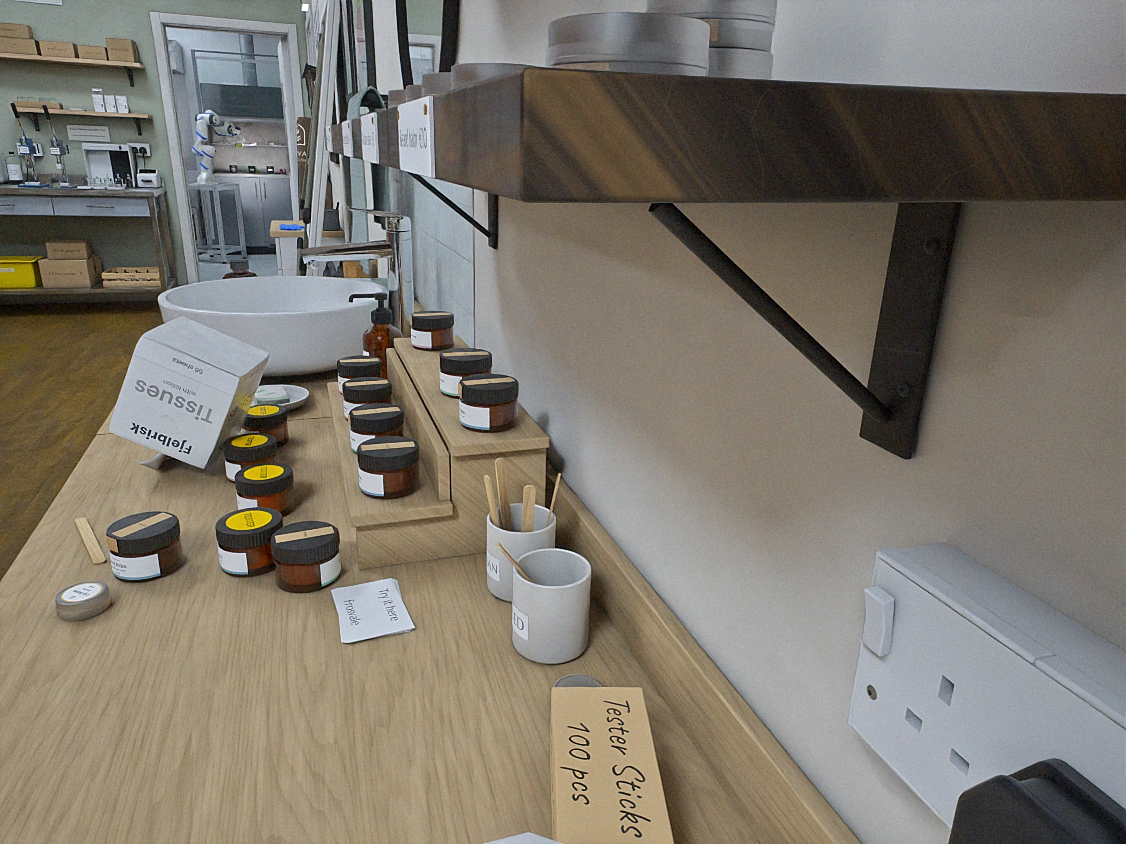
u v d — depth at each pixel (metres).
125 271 6.037
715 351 0.493
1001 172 0.212
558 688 0.509
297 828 0.463
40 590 0.697
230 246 8.813
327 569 0.703
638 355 0.607
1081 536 0.270
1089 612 0.270
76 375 4.397
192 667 0.600
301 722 0.546
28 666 0.599
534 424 0.779
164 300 1.276
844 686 0.398
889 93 0.194
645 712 0.489
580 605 0.602
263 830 0.462
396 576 0.730
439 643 0.634
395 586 0.709
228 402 0.883
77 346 4.993
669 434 0.566
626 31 0.252
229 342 0.950
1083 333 0.263
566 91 0.170
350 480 0.784
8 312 5.859
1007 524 0.297
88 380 4.315
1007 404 0.293
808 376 0.405
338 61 3.342
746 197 0.191
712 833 0.467
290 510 0.856
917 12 0.320
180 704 0.561
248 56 8.865
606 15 0.252
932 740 0.297
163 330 0.895
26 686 0.578
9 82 5.705
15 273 5.670
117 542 0.698
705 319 0.502
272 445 0.923
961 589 0.291
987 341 0.299
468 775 0.503
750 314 0.452
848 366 0.375
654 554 0.608
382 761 0.513
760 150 0.188
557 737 0.467
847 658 0.394
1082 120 0.215
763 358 0.443
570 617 0.599
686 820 0.475
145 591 0.698
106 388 4.188
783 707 0.453
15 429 3.580
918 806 0.356
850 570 0.386
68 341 5.105
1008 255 0.288
